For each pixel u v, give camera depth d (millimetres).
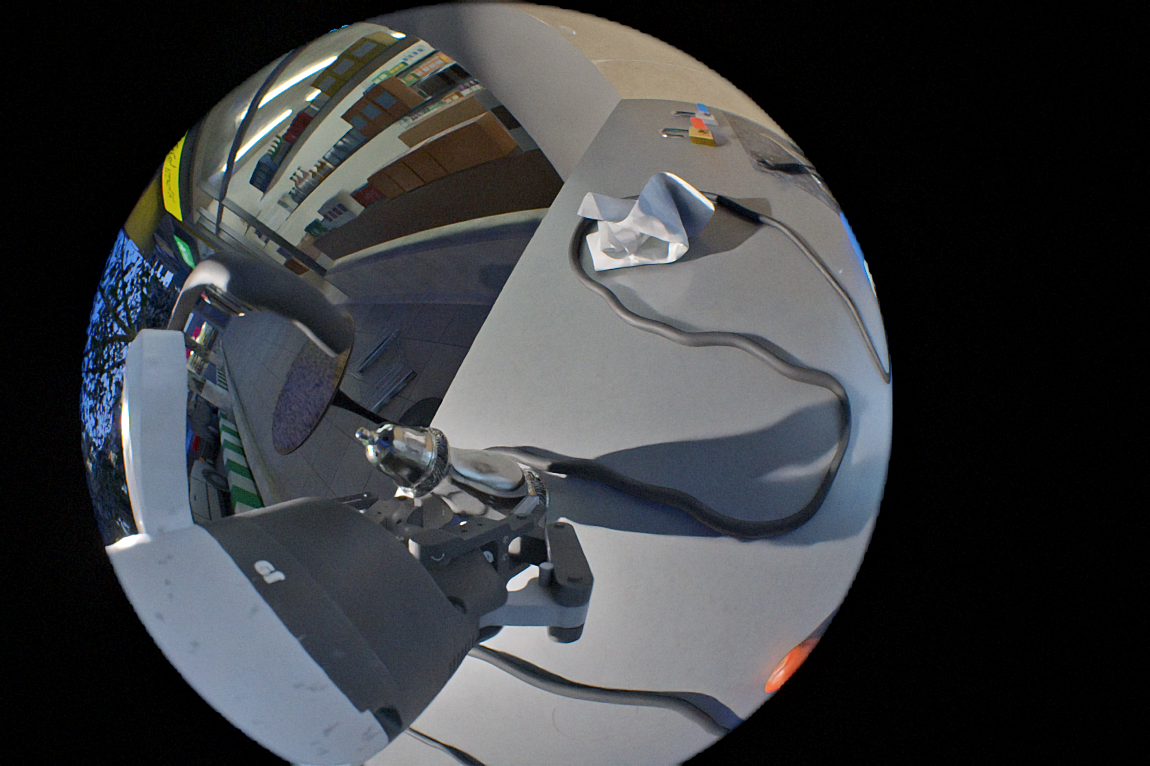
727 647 107
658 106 354
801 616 73
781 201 168
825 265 127
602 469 200
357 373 2572
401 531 134
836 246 106
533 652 177
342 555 64
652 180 207
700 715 76
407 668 53
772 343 163
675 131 287
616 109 415
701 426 181
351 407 1582
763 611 103
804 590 85
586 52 330
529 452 237
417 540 107
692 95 301
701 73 156
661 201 211
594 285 260
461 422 294
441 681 64
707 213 200
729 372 180
